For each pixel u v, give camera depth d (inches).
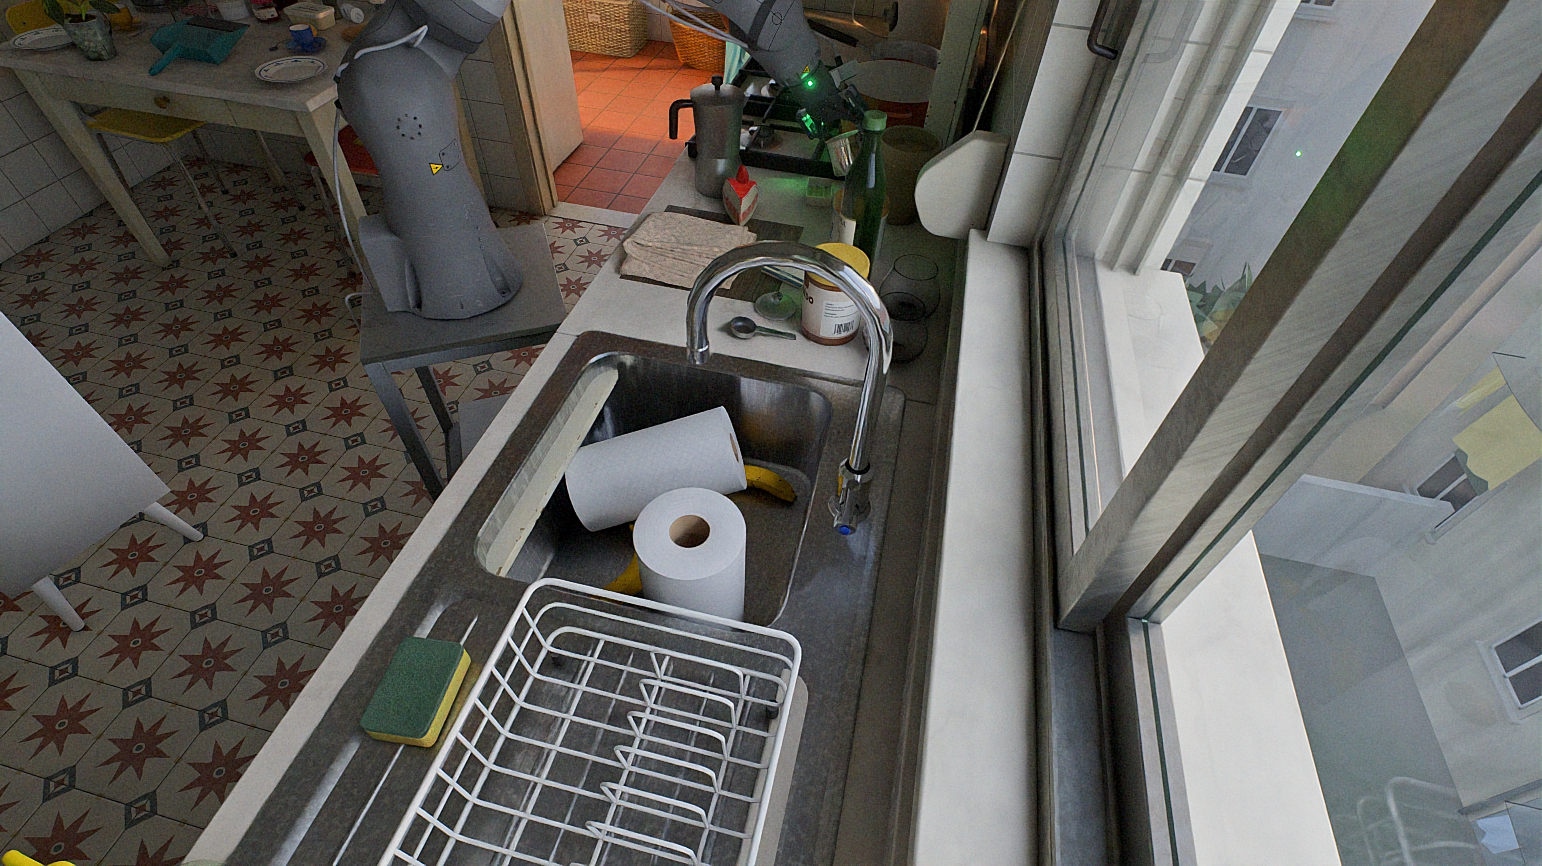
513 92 102.15
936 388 40.96
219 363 90.18
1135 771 18.34
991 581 24.58
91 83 82.29
